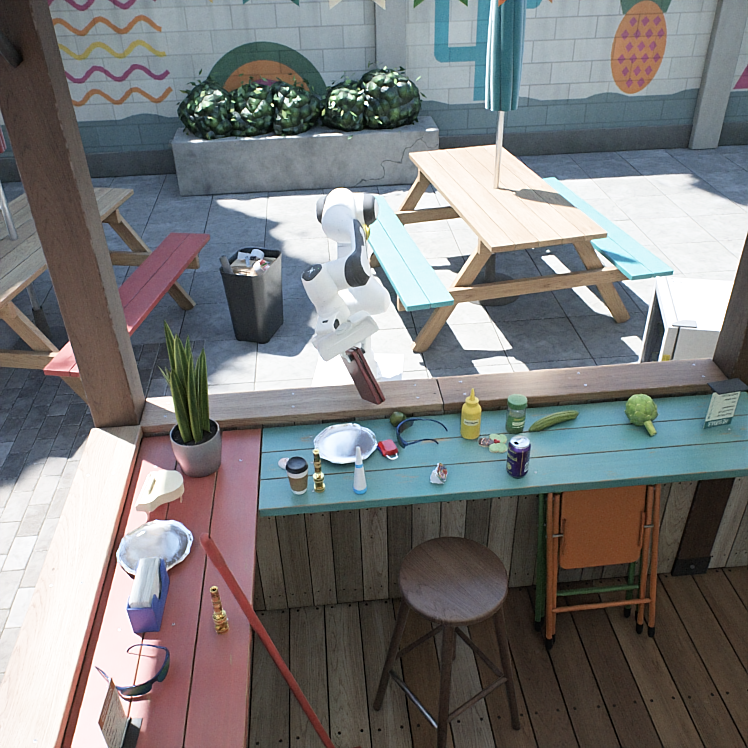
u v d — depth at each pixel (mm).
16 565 3271
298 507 2191
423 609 2133
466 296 4450
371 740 2600
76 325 2221
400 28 6840
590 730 2599
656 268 4518
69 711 1644
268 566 2893
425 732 2604
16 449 3934
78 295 2167
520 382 2601
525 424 2486
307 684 2766
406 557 2294
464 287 4437
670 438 2412
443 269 5588
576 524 2721
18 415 4178
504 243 4140
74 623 1800
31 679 1677
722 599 3048
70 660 1716
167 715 1653
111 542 2034
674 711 2651
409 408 2507
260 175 6888
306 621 2997
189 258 4761
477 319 4965
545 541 2791
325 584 2984
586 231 4253
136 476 2309
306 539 2834
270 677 2793
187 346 2164
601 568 3097
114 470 2258
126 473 2246
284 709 2685
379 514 2798
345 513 2778
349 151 6845
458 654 2859
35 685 1665
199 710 1662
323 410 2488
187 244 4937
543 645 2885
